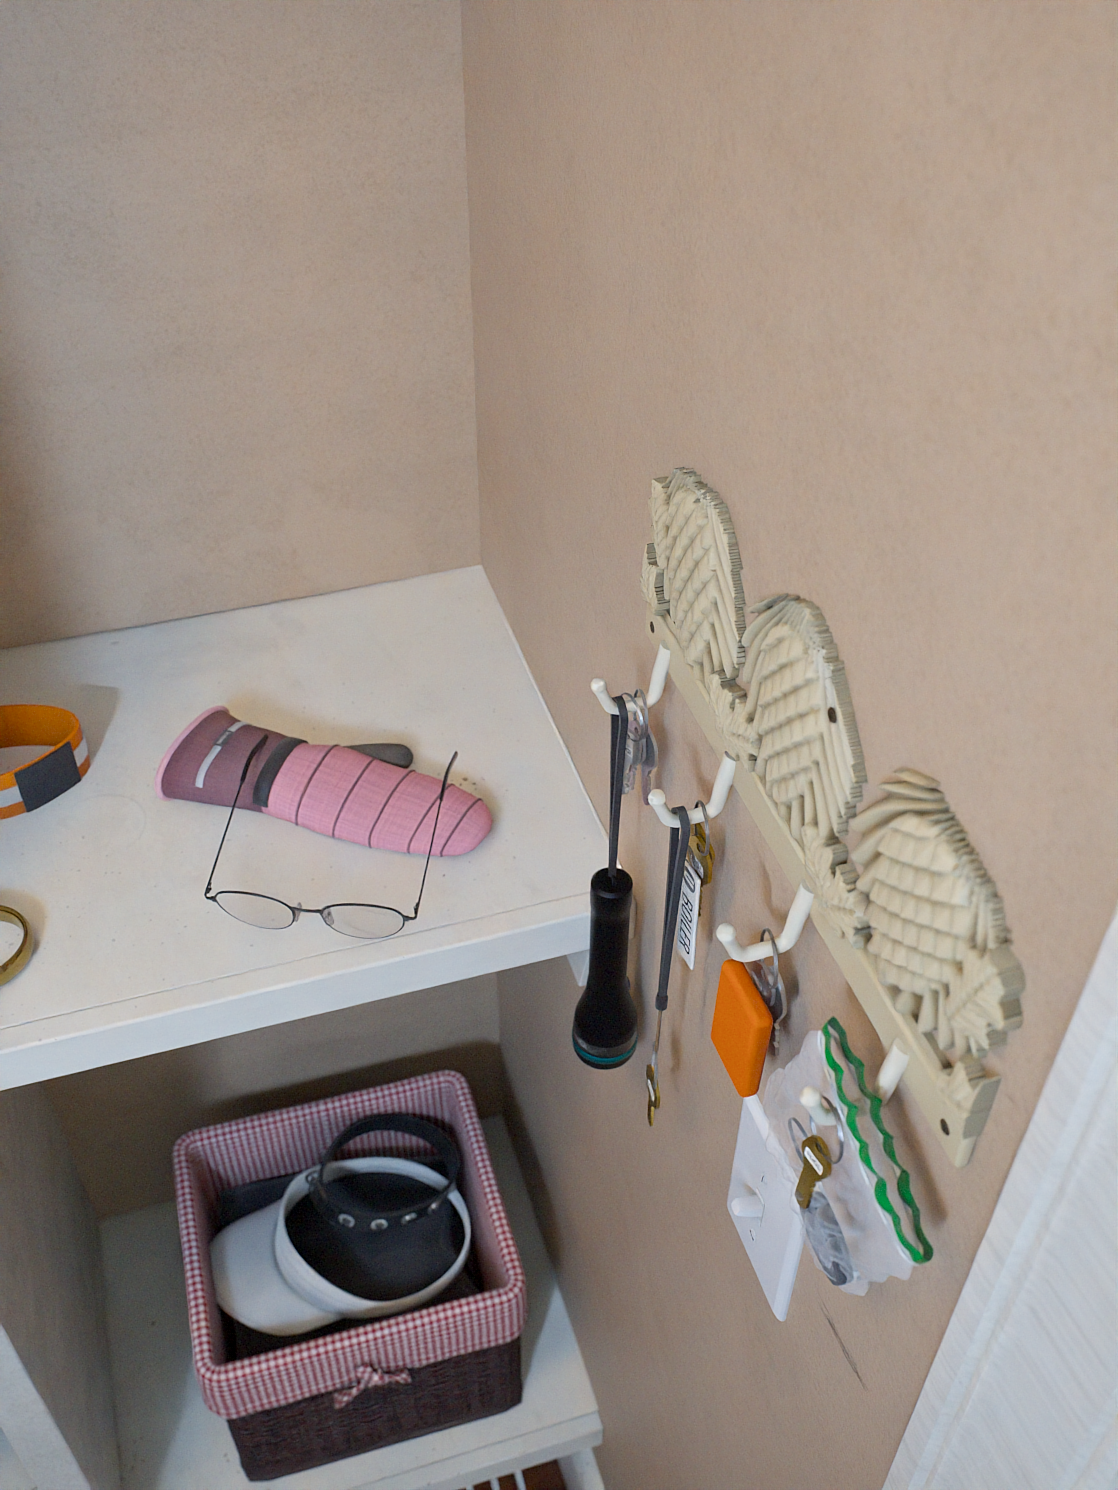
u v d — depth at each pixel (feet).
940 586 1.569
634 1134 3.553
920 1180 1.937
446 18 3.024
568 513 2.992
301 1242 4.769
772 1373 2.803
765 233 1.816
